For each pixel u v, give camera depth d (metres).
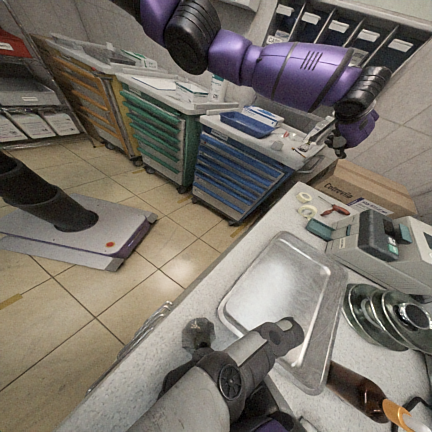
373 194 0.656
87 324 0.787
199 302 0.273
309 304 0.319
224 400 0.084
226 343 0.245
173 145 1.033
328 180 0.709
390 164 0.831
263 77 0.364
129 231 0.906
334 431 0.212
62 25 1.207
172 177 1.373
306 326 0.290
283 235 0.404
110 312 0.836
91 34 1.292
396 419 0.160
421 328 0.267
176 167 1.213
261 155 0.730
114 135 1.337
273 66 0.342
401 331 0.260
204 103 0.805
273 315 0.288
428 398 0.263
